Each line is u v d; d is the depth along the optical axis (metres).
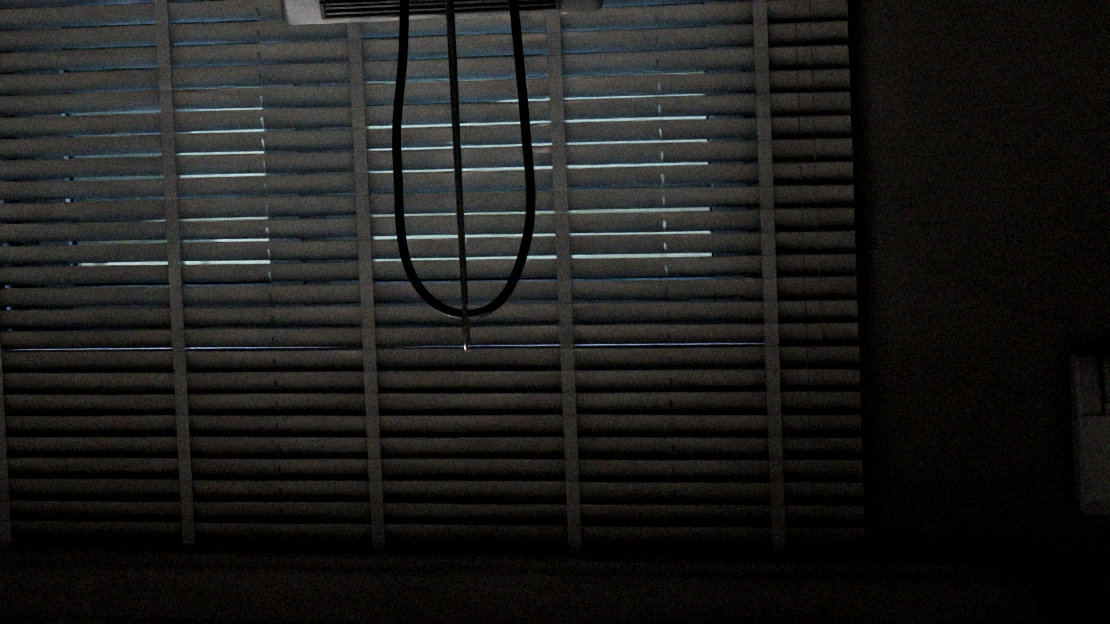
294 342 5.168
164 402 5.233
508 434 5.151
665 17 4.937
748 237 4.927
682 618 4.893
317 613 5.062
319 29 5.100
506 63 5.013
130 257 5.237
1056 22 4.841
